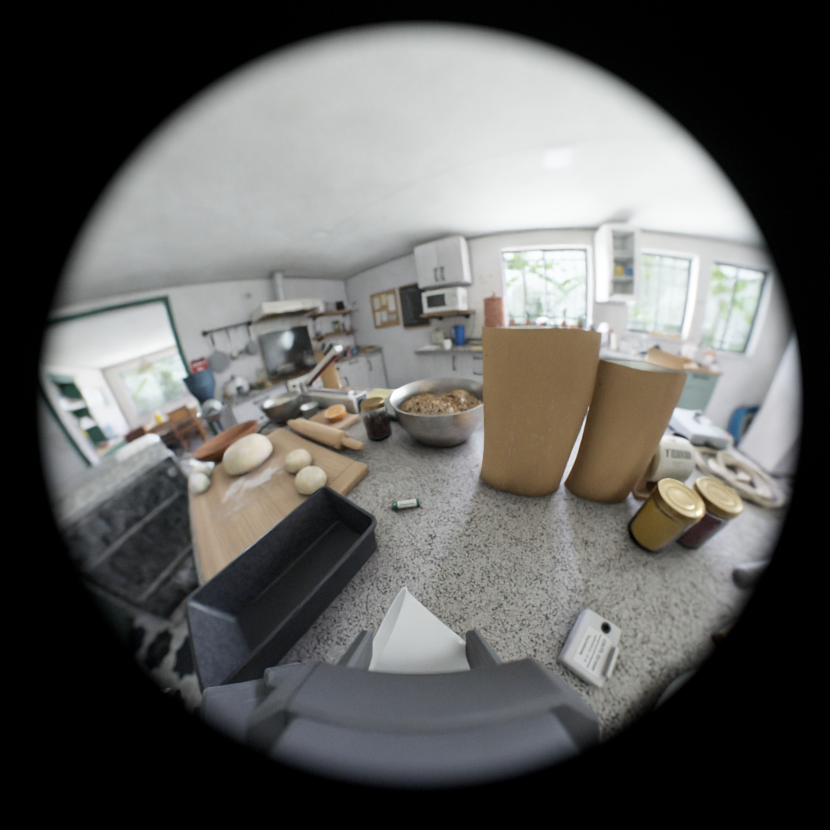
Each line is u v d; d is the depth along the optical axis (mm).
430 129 393
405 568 210
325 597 148
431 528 267
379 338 2942
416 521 282
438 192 892
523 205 971
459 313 1869
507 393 249
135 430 1325
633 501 202
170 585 363
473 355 1801
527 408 238
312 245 1344
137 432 1362
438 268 1770
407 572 204
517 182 720
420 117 331
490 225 1376
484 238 1636
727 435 163
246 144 247
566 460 243
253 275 1462
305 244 1281
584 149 342
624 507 201
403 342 2767
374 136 405
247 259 1115
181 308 956
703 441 208
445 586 181
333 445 471
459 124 362
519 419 248
